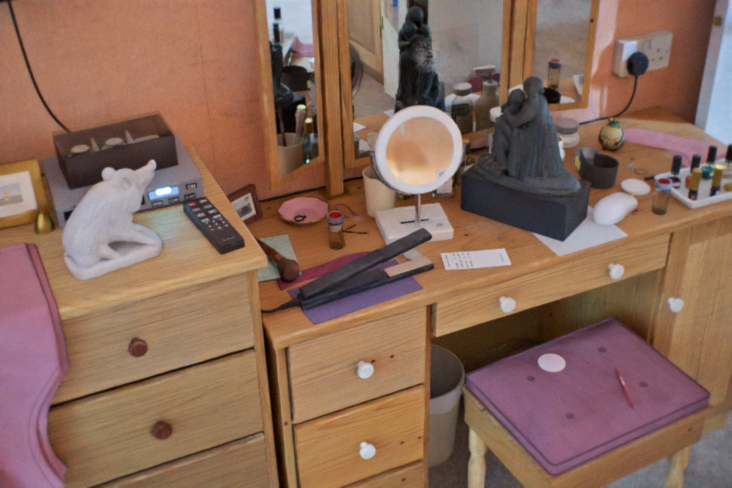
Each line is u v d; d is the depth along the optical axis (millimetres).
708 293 2202
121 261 1596
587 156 2265
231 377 1741
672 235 2057
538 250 1944
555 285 1979
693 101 2548
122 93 1886
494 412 1996
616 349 2111
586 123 2411
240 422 1805
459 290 1855
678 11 2373
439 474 2444
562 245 1956
